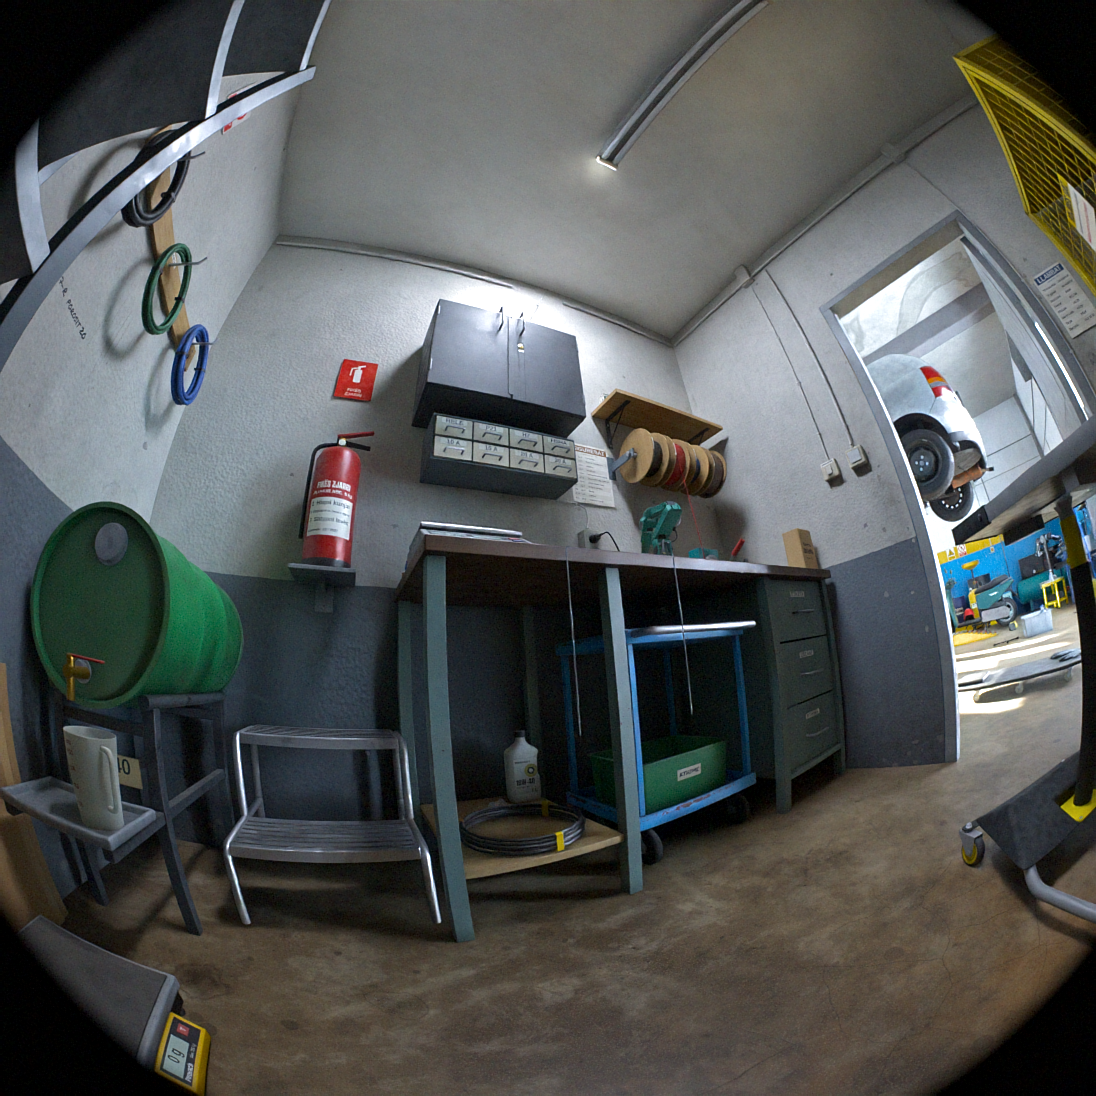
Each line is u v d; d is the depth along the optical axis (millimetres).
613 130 1223
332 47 577
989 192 582
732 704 1413
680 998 355
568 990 414
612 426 2036
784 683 1227
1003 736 850
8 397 202
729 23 563
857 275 1365
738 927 531
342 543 1118
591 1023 320
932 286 3189
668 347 2570
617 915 670
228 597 1009
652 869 887
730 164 1341
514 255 1929
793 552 1587
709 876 786
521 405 1468
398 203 1497
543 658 1485
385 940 532
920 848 538
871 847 656
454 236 1758
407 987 388
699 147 1273
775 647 1253
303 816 927
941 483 2307
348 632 1198
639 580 1203
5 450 226
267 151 849
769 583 1335
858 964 285
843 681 1434
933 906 320
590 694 1524
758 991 321
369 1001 324
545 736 1389
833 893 534
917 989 151
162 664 497
